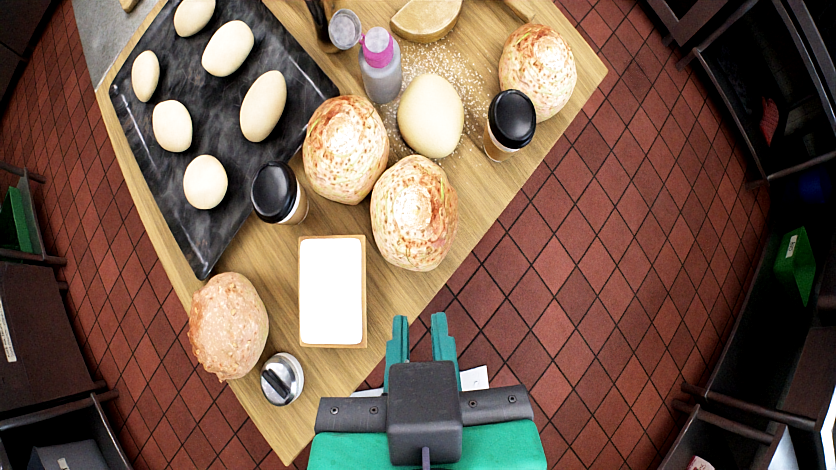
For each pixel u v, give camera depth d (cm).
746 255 145.5
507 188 53.9
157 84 52.8
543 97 46.6
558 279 142.8
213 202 49.5
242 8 55.9
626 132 149.5
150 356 136.4
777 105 134.0
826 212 129.3
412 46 55.8
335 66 55.3
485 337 140.4
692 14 121.8
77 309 136.8
